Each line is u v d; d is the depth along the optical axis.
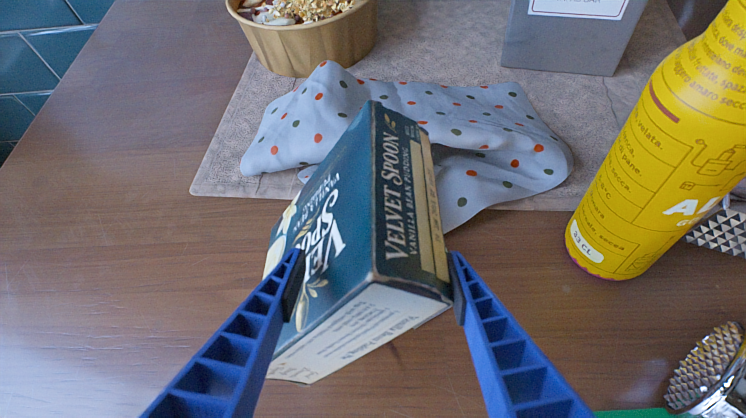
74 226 0.318
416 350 0.243
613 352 0.233
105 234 0.311
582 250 0.249
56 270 0.296
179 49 0.445
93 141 0.372
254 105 0.375
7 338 0.269
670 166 0.171
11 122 0.710
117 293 0.281
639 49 0.374
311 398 0.232
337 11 0.365
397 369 0.237
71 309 0.277
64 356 0.259
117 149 0.363
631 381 0.224
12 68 0.619
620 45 0.329
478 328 0.108
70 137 0.378
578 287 0.256
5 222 0.326
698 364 0.196
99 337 0.264
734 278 0.251
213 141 0.353
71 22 0.557
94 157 0.360
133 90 0.410
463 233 0.285
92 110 0.398
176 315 0.268
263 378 0.103
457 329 0.248
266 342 0.105
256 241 0.296
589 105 0.339
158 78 0.418
